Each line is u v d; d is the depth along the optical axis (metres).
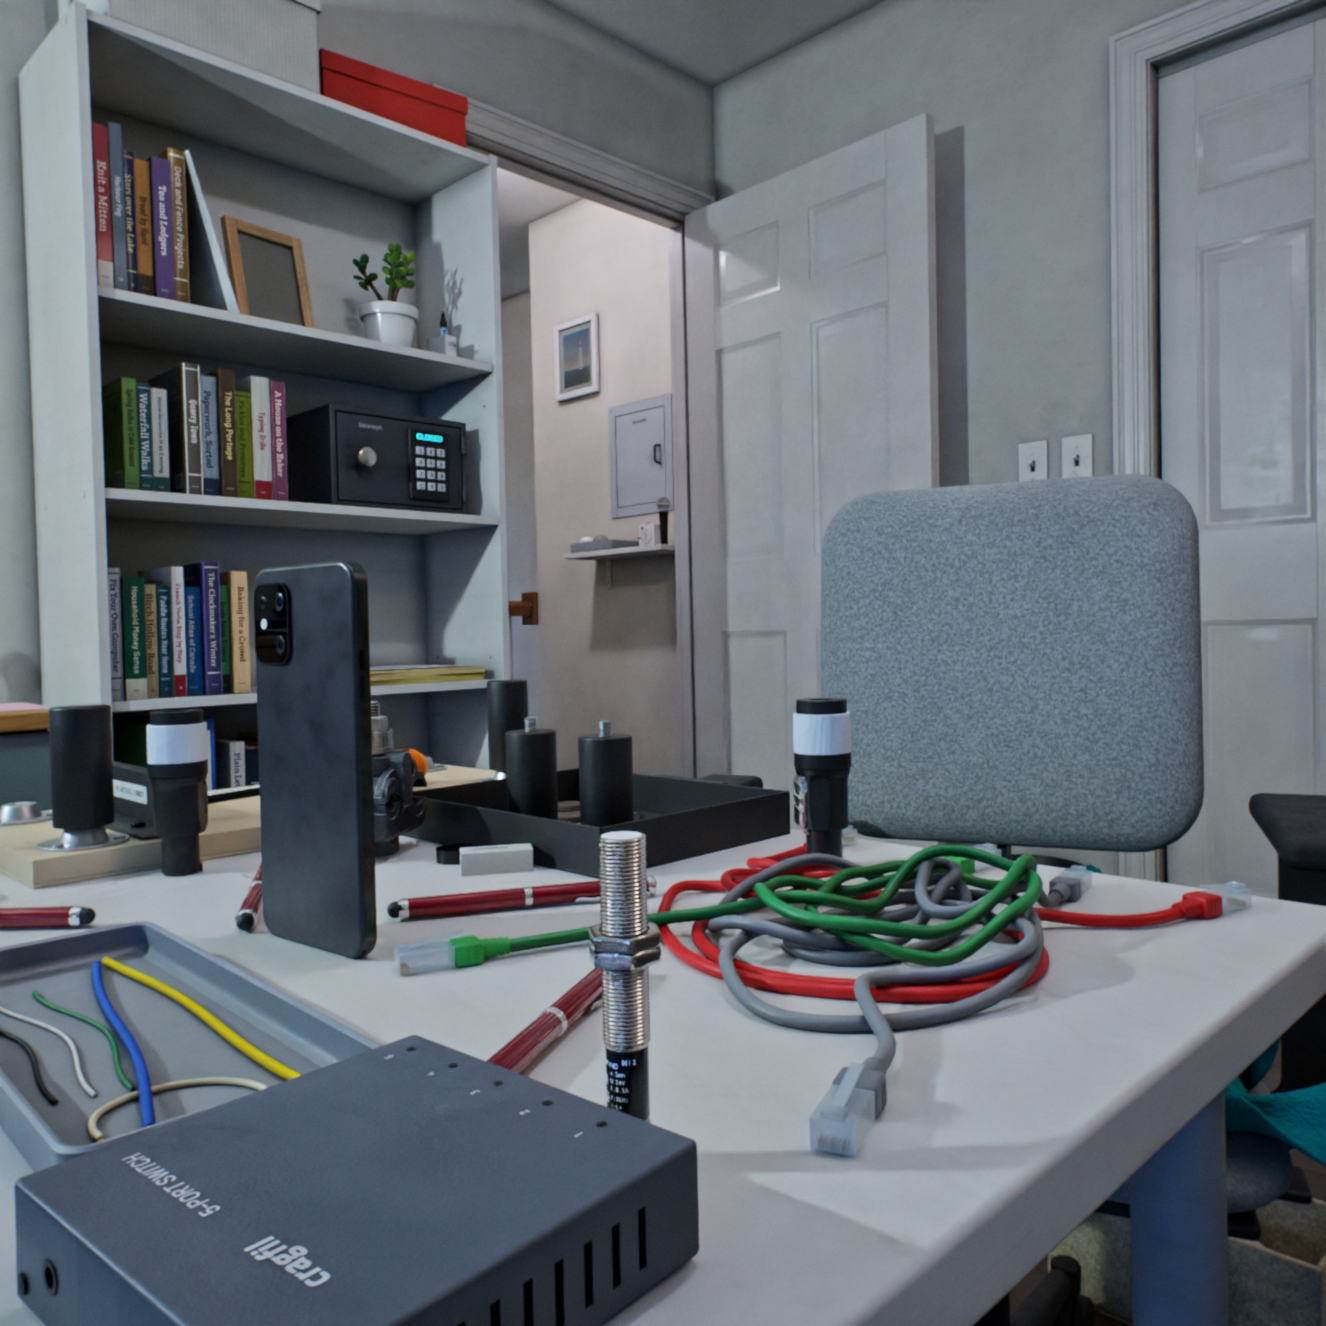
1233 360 2.247
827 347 2.736
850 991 0.383
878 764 1.267
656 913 0.468
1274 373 2.194
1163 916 0.467
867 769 1.271
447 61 2.532
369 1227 0.197
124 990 0.402
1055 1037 0.346
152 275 1.790
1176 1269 0.475
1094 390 2.420
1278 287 2.185
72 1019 0.373
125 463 1.763
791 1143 0.279
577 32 2.818
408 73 2.458
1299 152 2.156
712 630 3.060
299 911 0.468
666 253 3.693
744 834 0.664
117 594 1.753
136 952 0.449
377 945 0.466
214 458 1.871
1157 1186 0.478
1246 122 2.218
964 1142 0.278
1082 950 0.437
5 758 1.482
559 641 4.159
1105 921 0.465
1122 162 2.353
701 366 3.062
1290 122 2.163
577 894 0.527
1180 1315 0.474
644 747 3.842
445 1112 0.243
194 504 1.809
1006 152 2.552
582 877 0.586
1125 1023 0.357
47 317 1.823
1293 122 2.160
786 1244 0.234
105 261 1.723
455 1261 0.185
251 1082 0.311
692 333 3.084
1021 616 1.219
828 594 1.313
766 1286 0.219
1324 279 2.127
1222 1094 0.477
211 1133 0.236
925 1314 0.227
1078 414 2.447
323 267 2.283
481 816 0.656
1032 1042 0.342
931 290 2.525
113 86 1.897
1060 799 1.186
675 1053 0.340
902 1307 0.221
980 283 2.607
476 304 2.282
